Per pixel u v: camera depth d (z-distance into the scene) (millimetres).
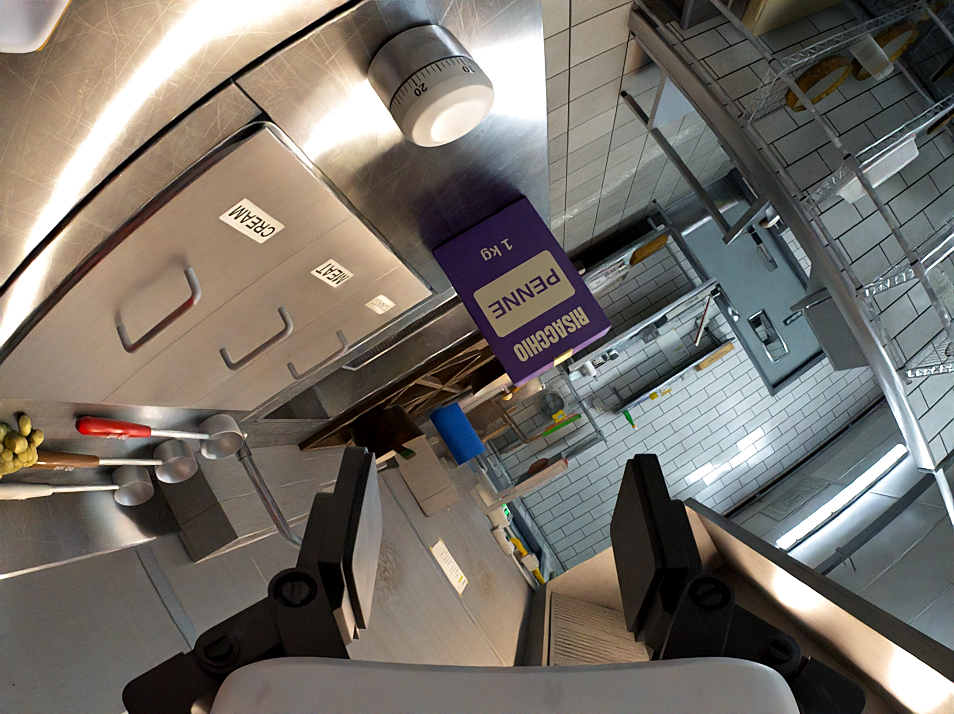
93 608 618
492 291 696
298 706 78
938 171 1795
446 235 690
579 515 5480
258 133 327
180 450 771
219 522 905
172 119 277
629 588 140
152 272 387
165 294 426
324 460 1541
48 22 129
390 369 1300
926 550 2462
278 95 315
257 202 396
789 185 1860
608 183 3987
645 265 5627
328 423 1335
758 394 5404
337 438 1642
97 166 266
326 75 323
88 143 246
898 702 1162
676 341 5526
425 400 1770
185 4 209
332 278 600
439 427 2291
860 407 5267
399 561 1840
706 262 5643
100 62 205
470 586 2373
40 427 479
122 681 580
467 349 1356
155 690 93
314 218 467
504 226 703
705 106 1992
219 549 902
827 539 3519
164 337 488
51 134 221
